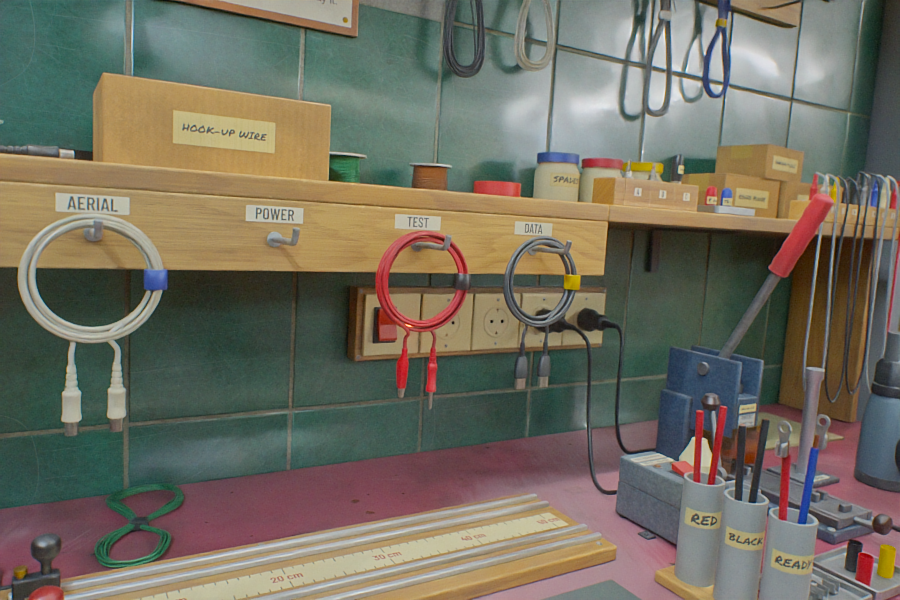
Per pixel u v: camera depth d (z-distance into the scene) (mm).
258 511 780
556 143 1071
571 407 1155
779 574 566
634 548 741
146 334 805
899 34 1438
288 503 806
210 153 611
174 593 576
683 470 759
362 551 668
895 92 1445
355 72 893
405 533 704
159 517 751
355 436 958
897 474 951
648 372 1238
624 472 810
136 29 760
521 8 975
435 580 622
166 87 586
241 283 853
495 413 1076
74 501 778
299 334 899
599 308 1111
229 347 855
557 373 1130
